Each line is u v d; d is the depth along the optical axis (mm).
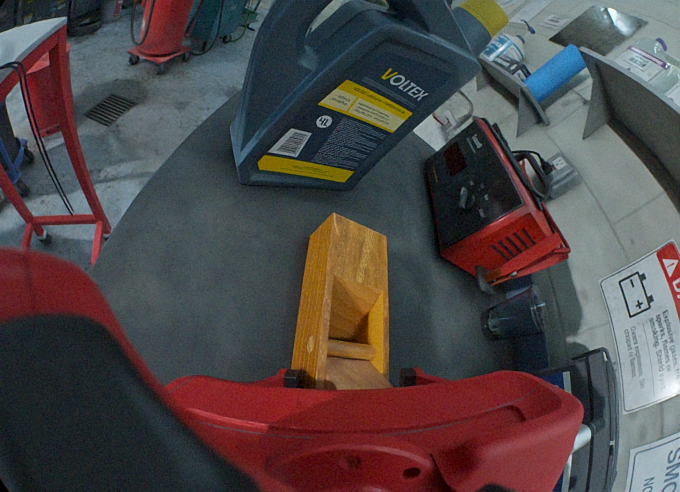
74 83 689
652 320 191
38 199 485
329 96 173
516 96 705
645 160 256
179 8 839
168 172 188
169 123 1121
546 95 513
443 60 156
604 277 323
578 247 404
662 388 113
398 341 260
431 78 174
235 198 223
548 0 557
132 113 973
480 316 392
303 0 98
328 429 74
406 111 209
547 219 338
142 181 911
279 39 121
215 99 1421
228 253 196
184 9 881
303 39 132
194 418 70
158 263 154
